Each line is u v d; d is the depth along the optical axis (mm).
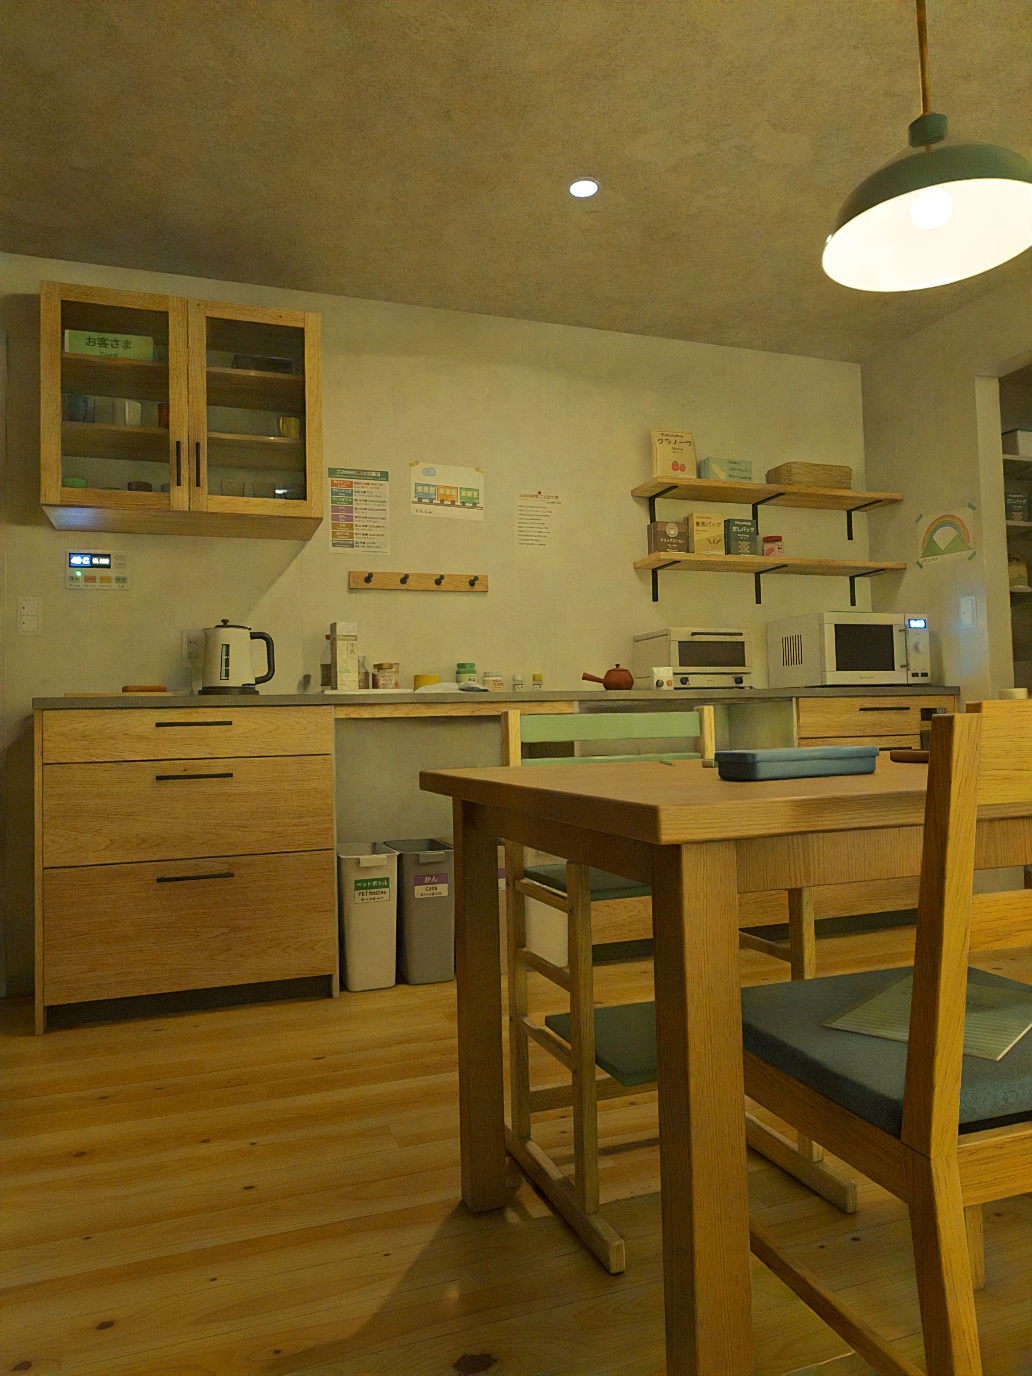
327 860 2676
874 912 3305
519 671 3383
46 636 2868
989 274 3197
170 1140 1761
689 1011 826
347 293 3219
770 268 3118
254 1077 2075
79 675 2893
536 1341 1157
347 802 3138
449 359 3356
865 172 2581
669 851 849
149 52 2056
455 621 3312
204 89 2180
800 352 3838
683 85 2210
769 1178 1555
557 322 3494
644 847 936
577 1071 1389
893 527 3802
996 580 3377
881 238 1595
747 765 1059
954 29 2049
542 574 3433
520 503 3417
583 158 2486
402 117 2300
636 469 3588
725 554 3586
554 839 1166
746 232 2884
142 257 2939
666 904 855
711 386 3722
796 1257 1323
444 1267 1322
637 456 3592
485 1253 1355
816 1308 928
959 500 3476
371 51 2072
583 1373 1097
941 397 3554
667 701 3099
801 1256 1326
